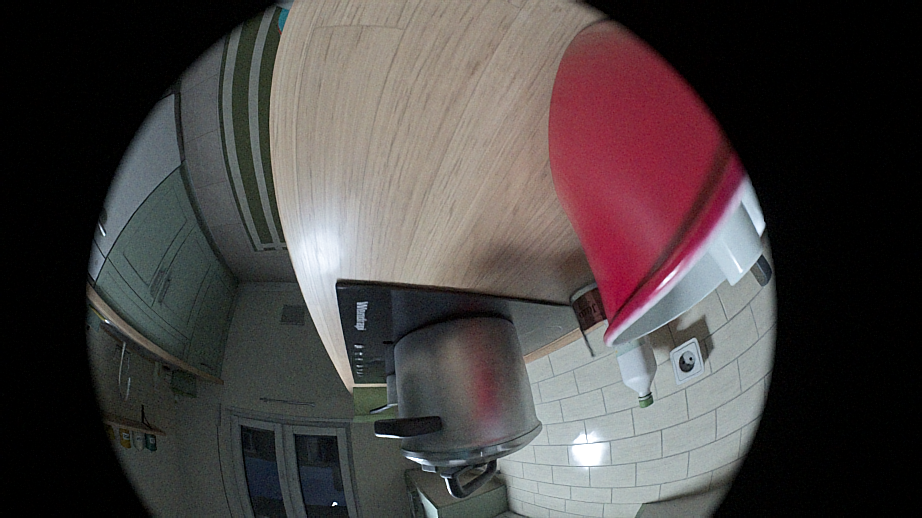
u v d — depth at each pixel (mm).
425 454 199
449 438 199
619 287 57
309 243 130
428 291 205
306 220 112
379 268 171
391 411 771
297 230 117
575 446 396
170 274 388
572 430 423
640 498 138
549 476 444
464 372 228
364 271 171
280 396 1036
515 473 591
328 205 107
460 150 87
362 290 186
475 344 243
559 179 87
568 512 314
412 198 115
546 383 552
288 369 1142
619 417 297
